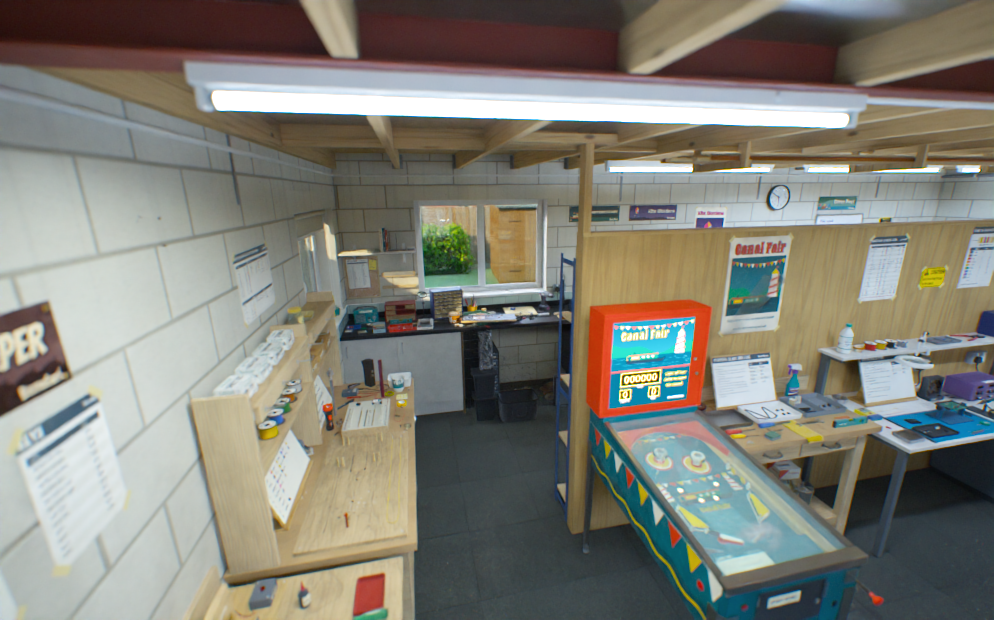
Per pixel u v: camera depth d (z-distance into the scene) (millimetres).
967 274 2900
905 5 793
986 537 2673
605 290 2330
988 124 1637
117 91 997
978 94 1081
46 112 848
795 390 2692
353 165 3994
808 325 2710
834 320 2746
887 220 5540
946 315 2959
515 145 2555
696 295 2468
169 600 1135
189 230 1365
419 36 831
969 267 2888
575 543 2658
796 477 2762
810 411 2510
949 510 2901
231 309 1633
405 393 2731
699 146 2401
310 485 1873
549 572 2457
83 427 886
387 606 1319
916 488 3117
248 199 1877
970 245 2838
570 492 2702
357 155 3979
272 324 2077
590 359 2242
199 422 1284
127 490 1002
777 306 2616
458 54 854
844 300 2722
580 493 2654
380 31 815
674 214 4846
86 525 877
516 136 1841
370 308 4216
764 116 1035
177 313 1264
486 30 854
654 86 942
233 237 1695
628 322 2077
